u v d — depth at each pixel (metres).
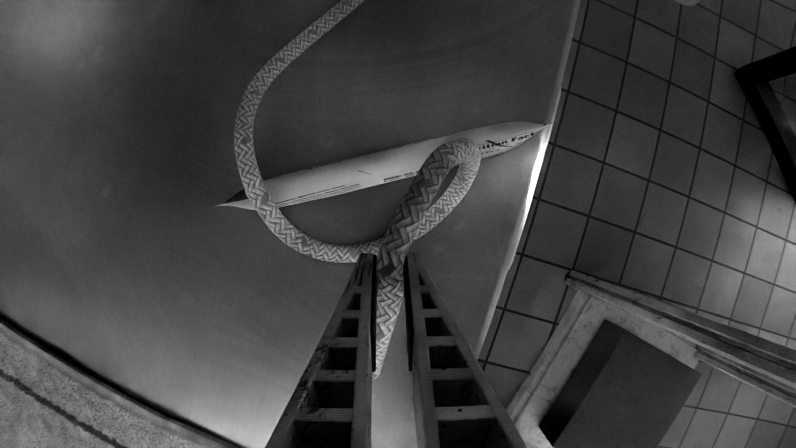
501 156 0.217
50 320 0.220
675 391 0.870
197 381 0.222
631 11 1.072
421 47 0.214
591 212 1.099
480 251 0.219
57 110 0.214
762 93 1.017
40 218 0.217
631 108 1.086
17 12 0.210
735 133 1.090
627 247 1.104
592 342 0.956
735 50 1.077
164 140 0.216
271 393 0.222
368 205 0.218
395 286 0.125
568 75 1.081
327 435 0.079
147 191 0.217
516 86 0.215
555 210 1.099
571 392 0.925
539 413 0.973
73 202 0.217
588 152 1.092
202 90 0.214
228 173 0.217
